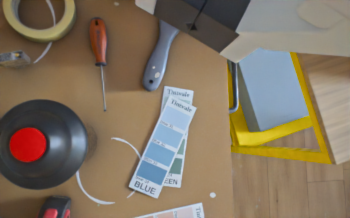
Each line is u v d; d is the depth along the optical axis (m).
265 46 0.061
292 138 1.363
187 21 0.069
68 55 0.478
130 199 0.477
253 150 1.013
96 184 0.470
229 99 1.165
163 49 0.490
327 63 0.640
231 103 1.166
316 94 0.629
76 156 0.280
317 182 1.368
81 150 0.283
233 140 1.175
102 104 0.481
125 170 0.480
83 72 0.480
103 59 0.469
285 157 0.819
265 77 1.090
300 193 1.349
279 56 1.107
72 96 0.474
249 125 1.146
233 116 1.163
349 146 0.633
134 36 0.500
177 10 0.066
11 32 0.465
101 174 0.473
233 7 0.063
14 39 0.465
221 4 0.063
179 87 0.506
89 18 0.489
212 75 0.519
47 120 0.257
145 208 0.481
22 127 0.246
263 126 1.074
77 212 0.462
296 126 1.207
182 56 0.512
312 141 1.380
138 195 0.480
